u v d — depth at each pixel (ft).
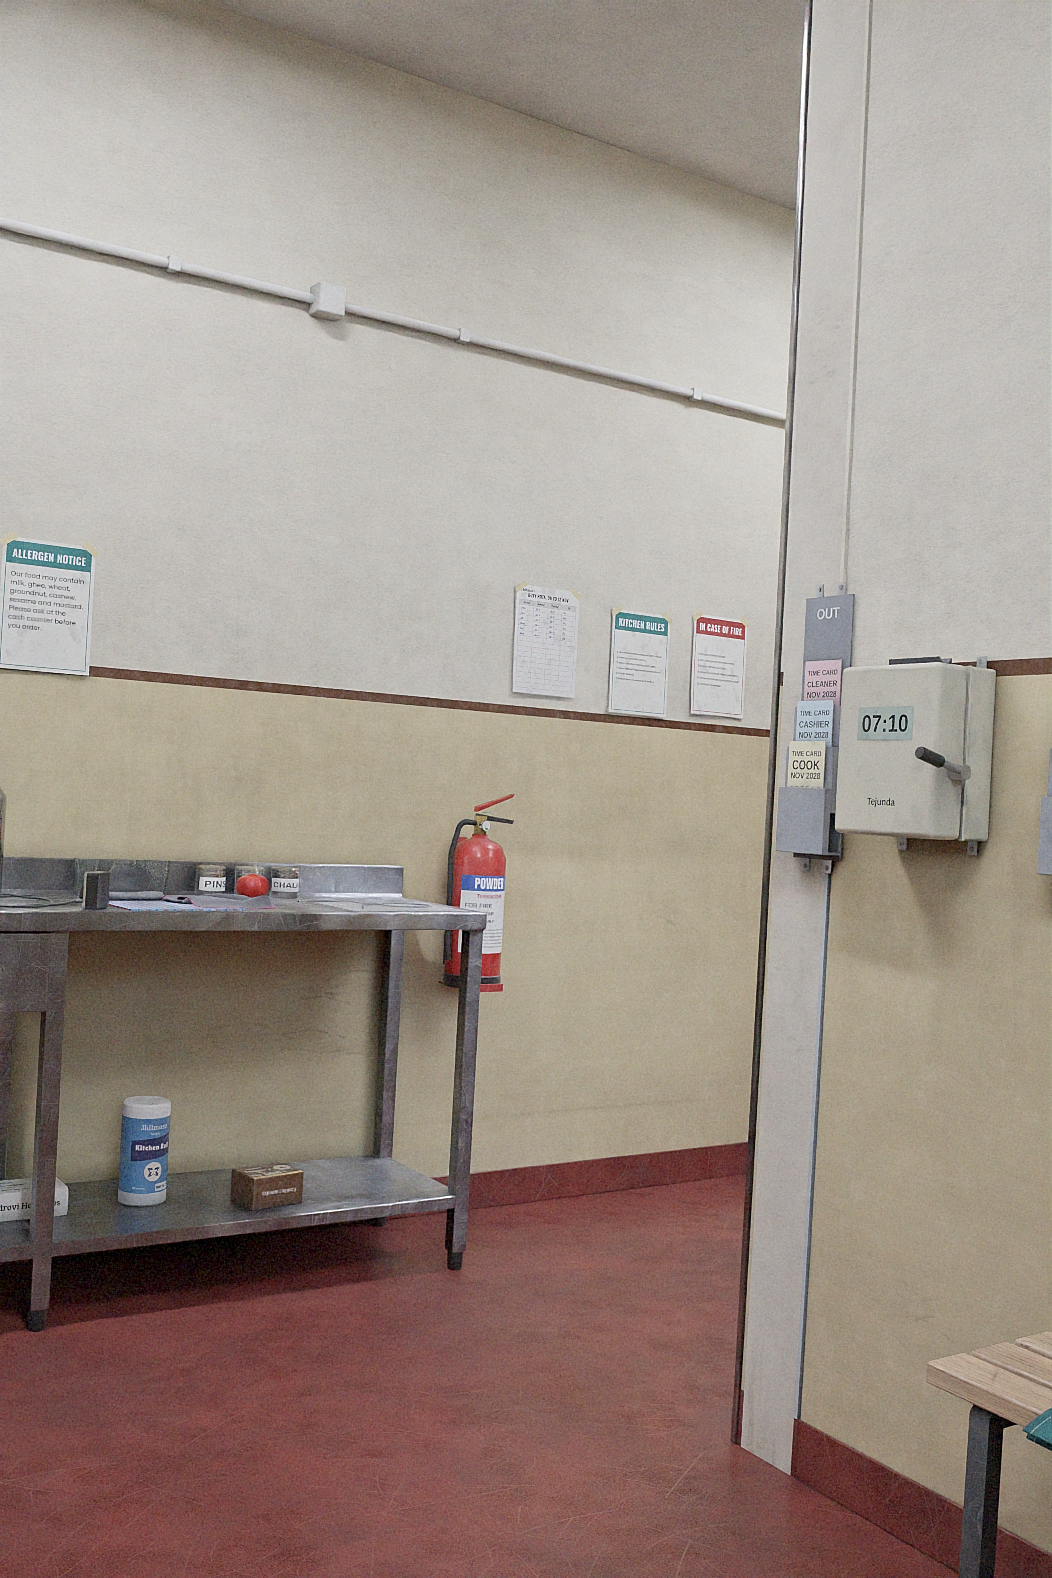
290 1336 9.829
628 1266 11.724
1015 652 7.205
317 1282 10.936
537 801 13.418
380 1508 7.525
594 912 13.793
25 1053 10.943
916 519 7.784
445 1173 12.959
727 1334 10.315
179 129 11.448
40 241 10.883
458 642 12.930
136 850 11.382
